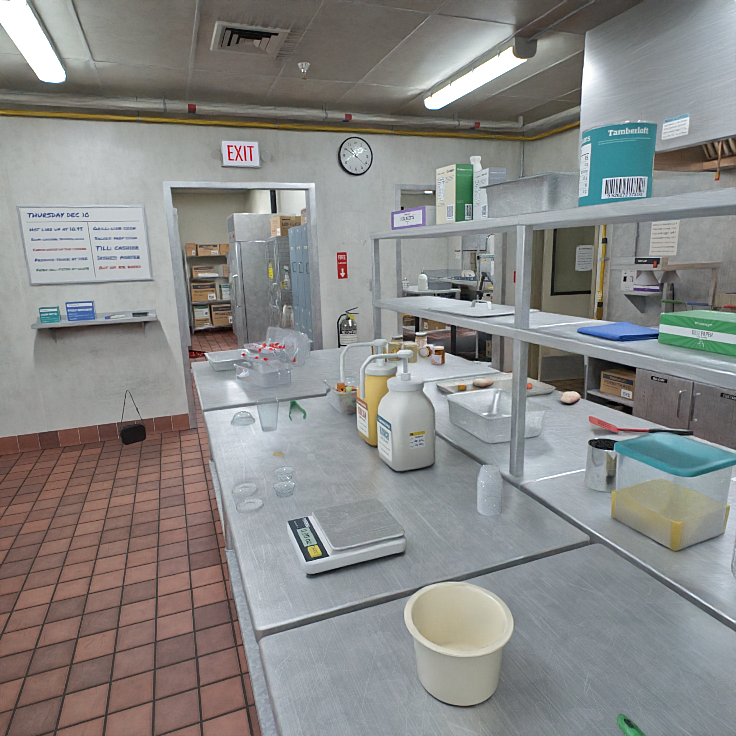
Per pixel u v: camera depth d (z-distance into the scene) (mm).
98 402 4468
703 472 1064
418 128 4992
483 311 1729
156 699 1859
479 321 1569
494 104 4648
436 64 3594
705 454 1138
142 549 2823
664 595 968
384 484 1468
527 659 829
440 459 1629
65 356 4309
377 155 4903
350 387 2193
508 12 2832
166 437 4571
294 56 3360
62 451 4322
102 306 4332
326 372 2868
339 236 4928
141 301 4430
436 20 2902
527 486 1426
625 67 2882
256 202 9389
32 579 2585
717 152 3519
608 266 4703
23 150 3933
